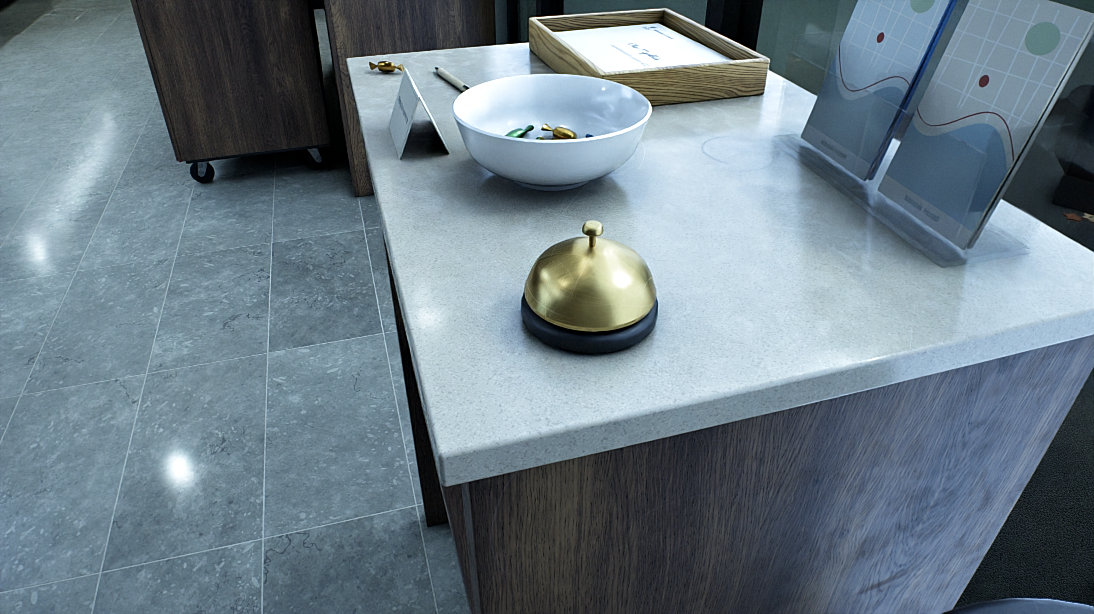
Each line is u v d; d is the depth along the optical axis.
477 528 0.400
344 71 2.332
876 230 0.532
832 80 0.633
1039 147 3.020
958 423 0.491
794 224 0.539
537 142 0.516
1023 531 1.372
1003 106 0.472
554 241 0.517
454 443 0.352
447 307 0.449
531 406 0.374
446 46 2.383
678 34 0.913
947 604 0.675
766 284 0.471
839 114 0.623
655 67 0.737
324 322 1.955
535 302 0.412
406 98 0.654
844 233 0.528
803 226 0.537
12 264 2.213
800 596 0.566
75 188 2.674
